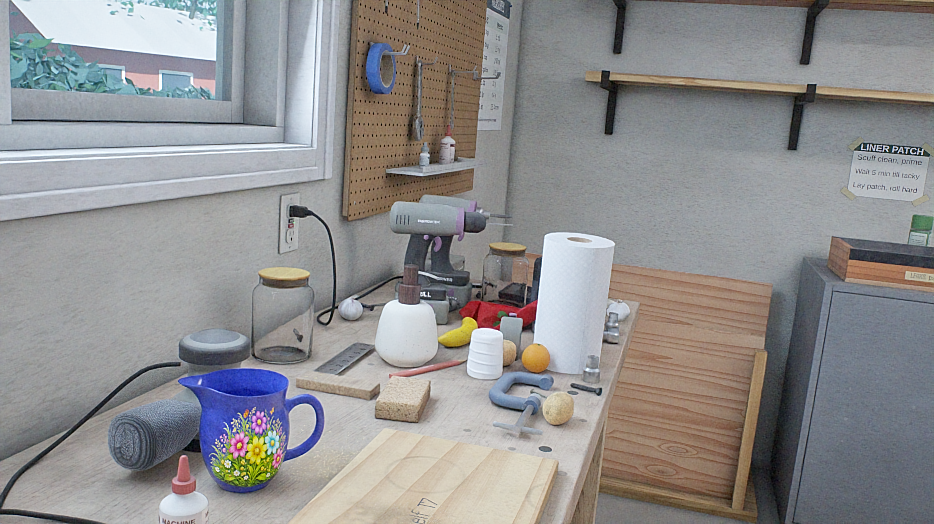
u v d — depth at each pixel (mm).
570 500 915
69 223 978
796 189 2967
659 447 2847
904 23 2774
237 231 1352
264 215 1432
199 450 954
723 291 2961
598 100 3127
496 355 1302
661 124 3072
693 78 2894
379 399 1100
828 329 2479
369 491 855
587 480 1984
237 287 1375
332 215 1706
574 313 1344
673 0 2914
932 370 2409
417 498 847
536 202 3265
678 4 2983
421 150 2012
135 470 857
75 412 1029
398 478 890
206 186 1219
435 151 2249
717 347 2760
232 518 812
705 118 3021
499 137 3047
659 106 3063
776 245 3020
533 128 3219
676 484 2840
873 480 2511
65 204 945
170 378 1220
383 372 1301
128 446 850
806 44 2855
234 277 1361
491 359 1299
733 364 2749
